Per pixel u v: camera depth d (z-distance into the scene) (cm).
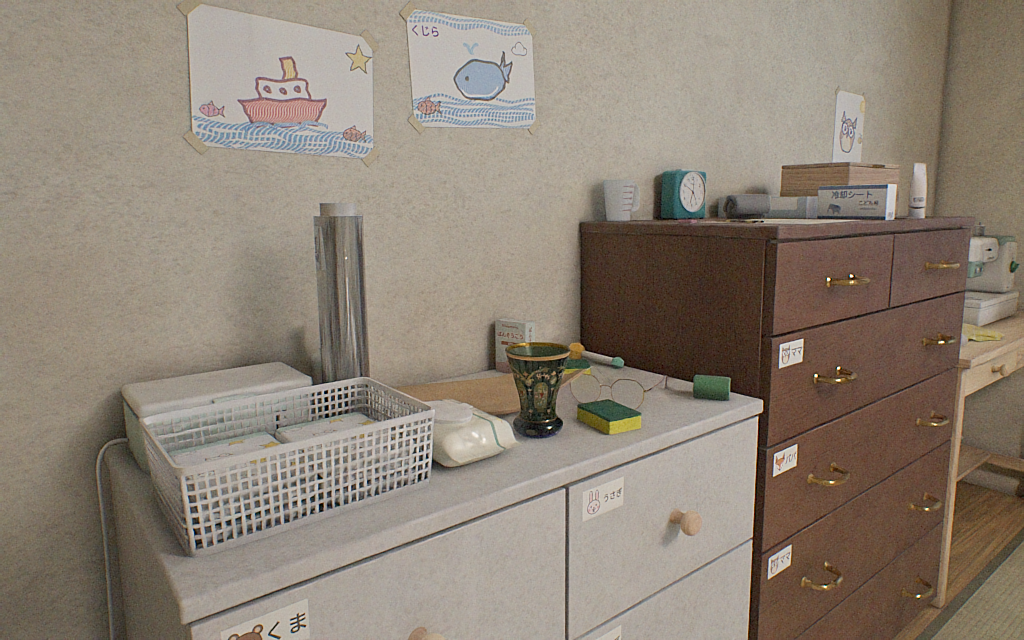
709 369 116.4
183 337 92.4
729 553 105.6
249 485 61.3
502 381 116.5
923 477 157.0
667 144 153.1
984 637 165.5
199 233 92.2
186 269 91.7
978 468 254.6
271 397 79.8
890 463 143.2
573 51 131.8
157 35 86.4
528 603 78.2
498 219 124.8
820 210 144.3
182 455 70.3
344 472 67.6
